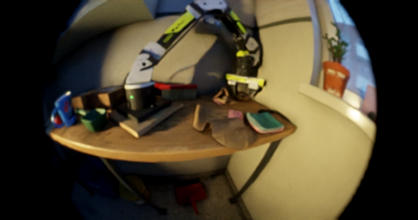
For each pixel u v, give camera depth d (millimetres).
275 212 255
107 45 258
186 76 453
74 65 175
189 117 286
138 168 617
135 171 625
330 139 138
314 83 225
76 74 209
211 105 383
